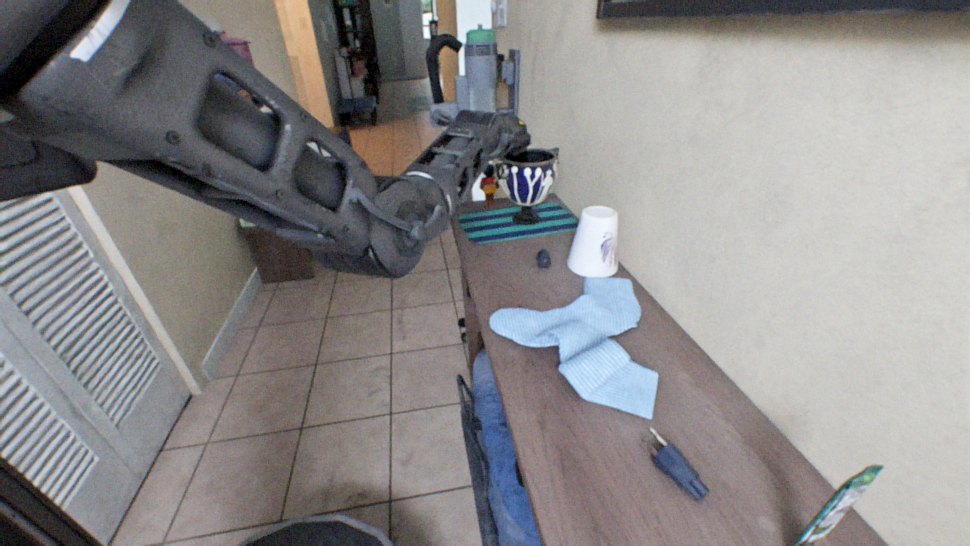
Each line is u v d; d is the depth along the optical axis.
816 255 0.350
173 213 1.458
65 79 0.139
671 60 0.506
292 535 0.845
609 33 0.645
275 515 1.120
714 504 0.346
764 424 0.411
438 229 0.410
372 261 0.316
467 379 1.519
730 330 0.461
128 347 1.220
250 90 0.204
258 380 1.552
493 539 0.782
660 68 0.529
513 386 0.465
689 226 0.509
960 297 0.259
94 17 0.141
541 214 0.864
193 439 1.338
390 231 0.315
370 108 5.145
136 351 1.247
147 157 0.173
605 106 0.685
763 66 0.379
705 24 0.444
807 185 0.351
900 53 0.275
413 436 1.318
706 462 0.378
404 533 1.068
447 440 1.301
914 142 0.273
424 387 1.493
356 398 1.460
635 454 0.388
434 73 1.138
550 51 0.902
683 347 0.509
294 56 4.471
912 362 0.289
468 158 0.458
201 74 0.180
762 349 0.419
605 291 0.602
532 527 0.669
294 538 0.840
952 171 0.256
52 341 0.973
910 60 0.270
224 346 1.682
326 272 2.216
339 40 6.289
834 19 0.313
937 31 0.255
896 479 0.308
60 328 1.006
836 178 0.326
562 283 0.641
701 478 0.366
